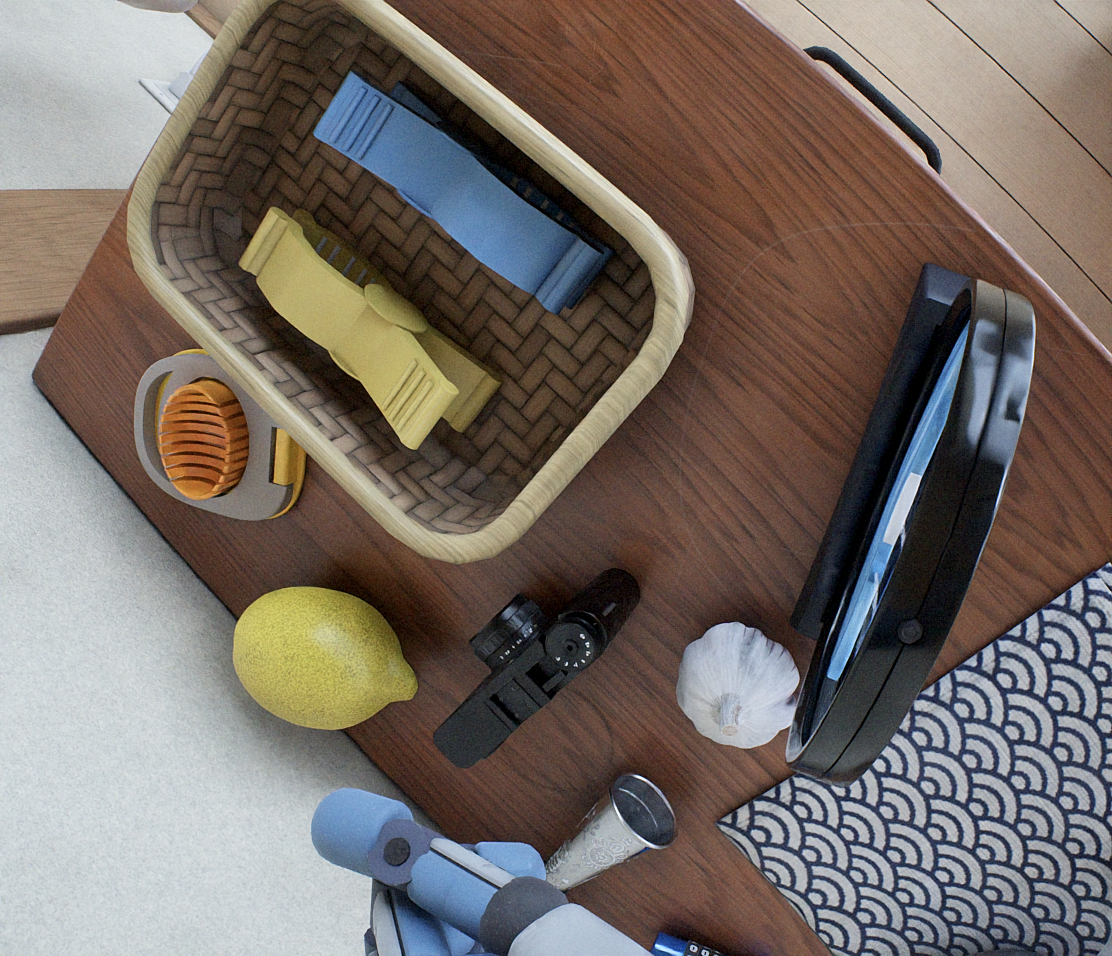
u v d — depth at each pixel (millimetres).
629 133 410
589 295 426
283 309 429
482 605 494
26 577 472
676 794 482
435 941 178
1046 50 1010
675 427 436
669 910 502
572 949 159
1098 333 1072
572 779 501
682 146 404
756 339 414
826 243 393
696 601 453
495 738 433
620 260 418
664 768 481
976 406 237
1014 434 233
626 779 478
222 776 472
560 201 420
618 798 485
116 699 460
